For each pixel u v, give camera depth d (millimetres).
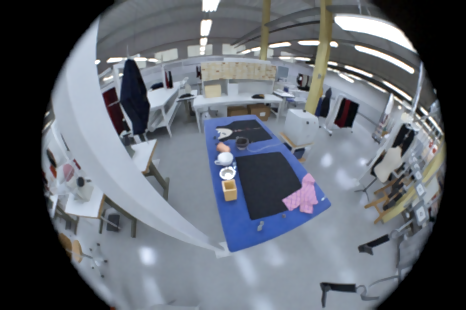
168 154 2189
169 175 1800
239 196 660
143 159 990
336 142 2873
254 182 725
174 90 3239
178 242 1058
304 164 2142
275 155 923
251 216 565
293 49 8711
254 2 3043
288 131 1794
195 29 5559
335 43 1529
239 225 534
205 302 550
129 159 116
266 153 941
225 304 561
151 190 162
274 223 543
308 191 681
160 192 1538
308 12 1231
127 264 596
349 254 836
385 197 930
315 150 2502
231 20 5722
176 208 1392
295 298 575
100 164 62
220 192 673
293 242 1129
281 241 1151
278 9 3547
